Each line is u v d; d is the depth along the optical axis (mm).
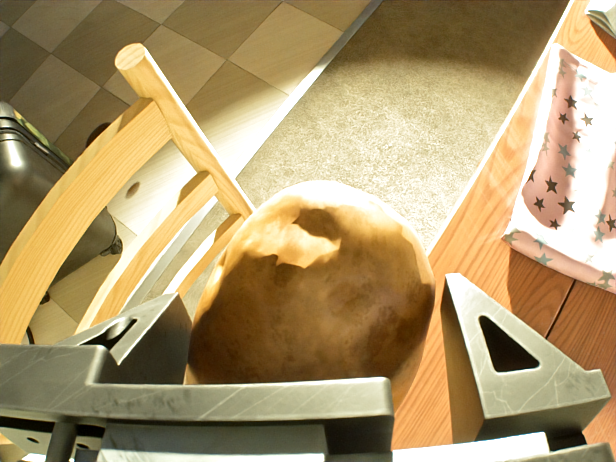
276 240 117
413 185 1277
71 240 392
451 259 465
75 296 1211
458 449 71
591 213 457
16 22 1494
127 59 334
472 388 101
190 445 72
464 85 1362
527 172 476
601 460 58
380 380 75
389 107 1344
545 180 472
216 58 1403
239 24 1439
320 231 118
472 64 1384
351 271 114
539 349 102
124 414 74
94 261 1237
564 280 456
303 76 1378
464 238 471
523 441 70
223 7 1461
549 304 450
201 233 1252
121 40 1438
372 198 127
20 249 334
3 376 81
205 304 128
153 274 1221
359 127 1328
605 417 416
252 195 1278
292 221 120
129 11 1473
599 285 442
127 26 1454
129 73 334
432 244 472
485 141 1311
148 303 124
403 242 123
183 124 416
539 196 468
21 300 359
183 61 1404
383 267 117
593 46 537
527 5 1455
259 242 119
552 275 458
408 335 122
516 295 453
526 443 70
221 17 1449
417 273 123
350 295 115
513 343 106
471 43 1406
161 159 1314
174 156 1315
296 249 115
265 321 114
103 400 76
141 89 355
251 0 1466
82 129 1350
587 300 450
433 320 449
